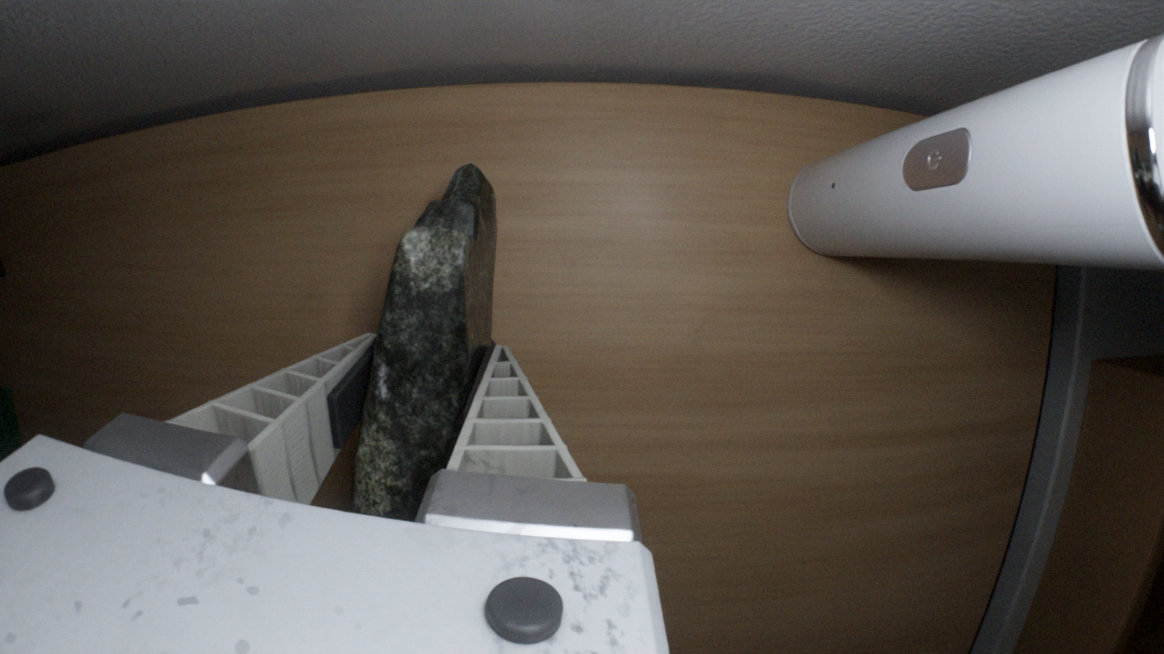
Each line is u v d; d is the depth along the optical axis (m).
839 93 0.162
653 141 0.158
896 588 0.177
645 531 0.174
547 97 0.157
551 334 0.166
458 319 0.101
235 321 0.167
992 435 0.169
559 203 0.161
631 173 0.159
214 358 0.169
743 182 0.159
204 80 0.136
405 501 0.099
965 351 0.165
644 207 0.161
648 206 0.161
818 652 0.181
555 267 0.163
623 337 0.166
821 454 0.170
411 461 0.099
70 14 0.074
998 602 0.214
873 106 0.156
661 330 0.165
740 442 0.170
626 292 0.164
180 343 0.169
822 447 0.170
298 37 0.118
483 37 0.131
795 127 0.156
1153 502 0.136
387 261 0.164
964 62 0.114
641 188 0.160
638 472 0.171
